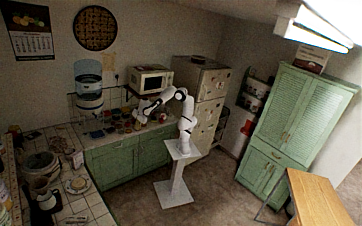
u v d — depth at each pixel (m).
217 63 2.666
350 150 2.094
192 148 2.237
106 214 1.260
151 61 2.467
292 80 2.040
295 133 2.140
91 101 1.834
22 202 1.196
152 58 2.455
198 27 2.711
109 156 2.110
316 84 1.858
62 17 1.567
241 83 2.914
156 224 2.153
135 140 2.273
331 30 0.626
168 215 2.288
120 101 2.432
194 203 2.513
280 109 2.215
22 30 1.423
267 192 2.582
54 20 1.538
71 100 1.981
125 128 2.214
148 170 2.730
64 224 1.135
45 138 1.767
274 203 2.520
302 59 1.954
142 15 2.071
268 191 2.567
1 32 1.356
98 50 1.896
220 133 3.597
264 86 2.762
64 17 1.577
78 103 1.827
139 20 2.078
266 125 2.401
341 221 1.437
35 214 1.134
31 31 1.463
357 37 0.794
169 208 2.378
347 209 2.818
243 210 2.534
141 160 2.521
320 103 1.873
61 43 1.661
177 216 2.298
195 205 2.488
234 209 2.528
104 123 2.217
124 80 2.332
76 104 1.862
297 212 1.478
